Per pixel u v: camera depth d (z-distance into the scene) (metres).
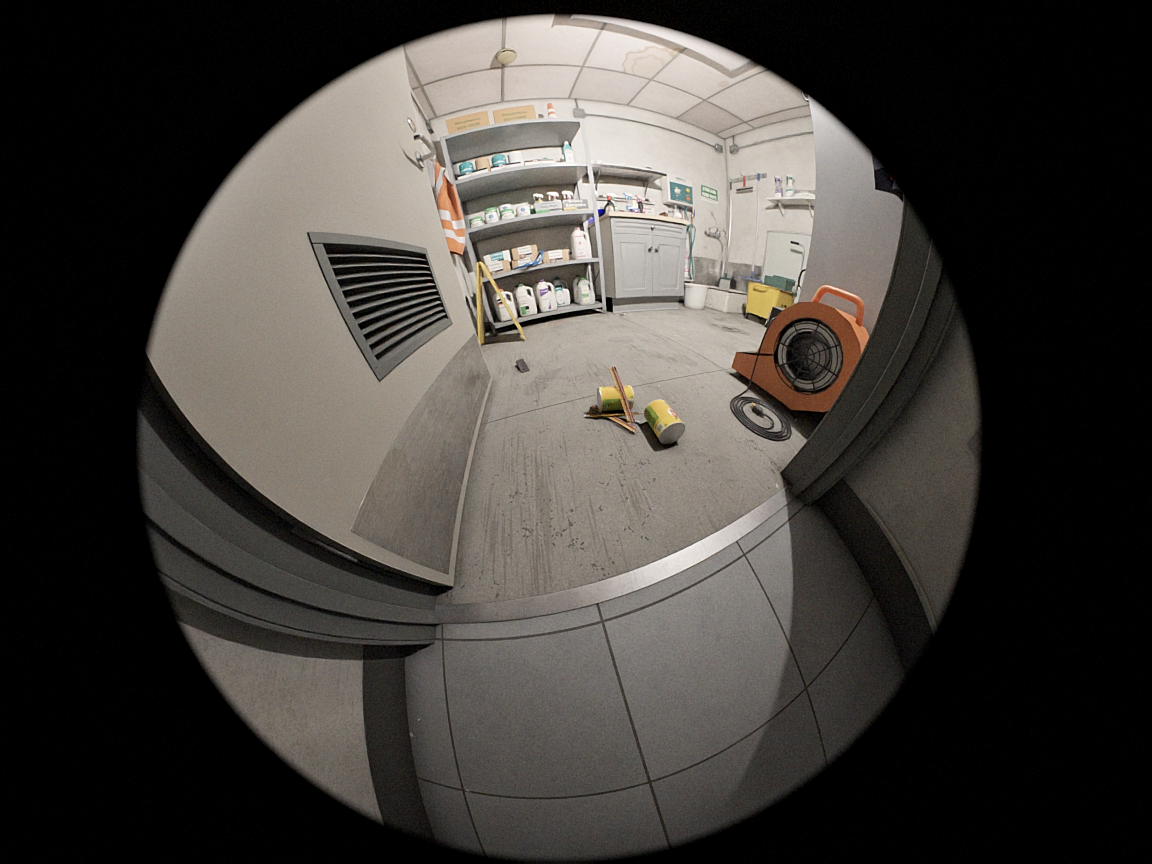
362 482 0.190
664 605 0.247
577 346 1.087
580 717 0.141
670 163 0.845
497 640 0.241
